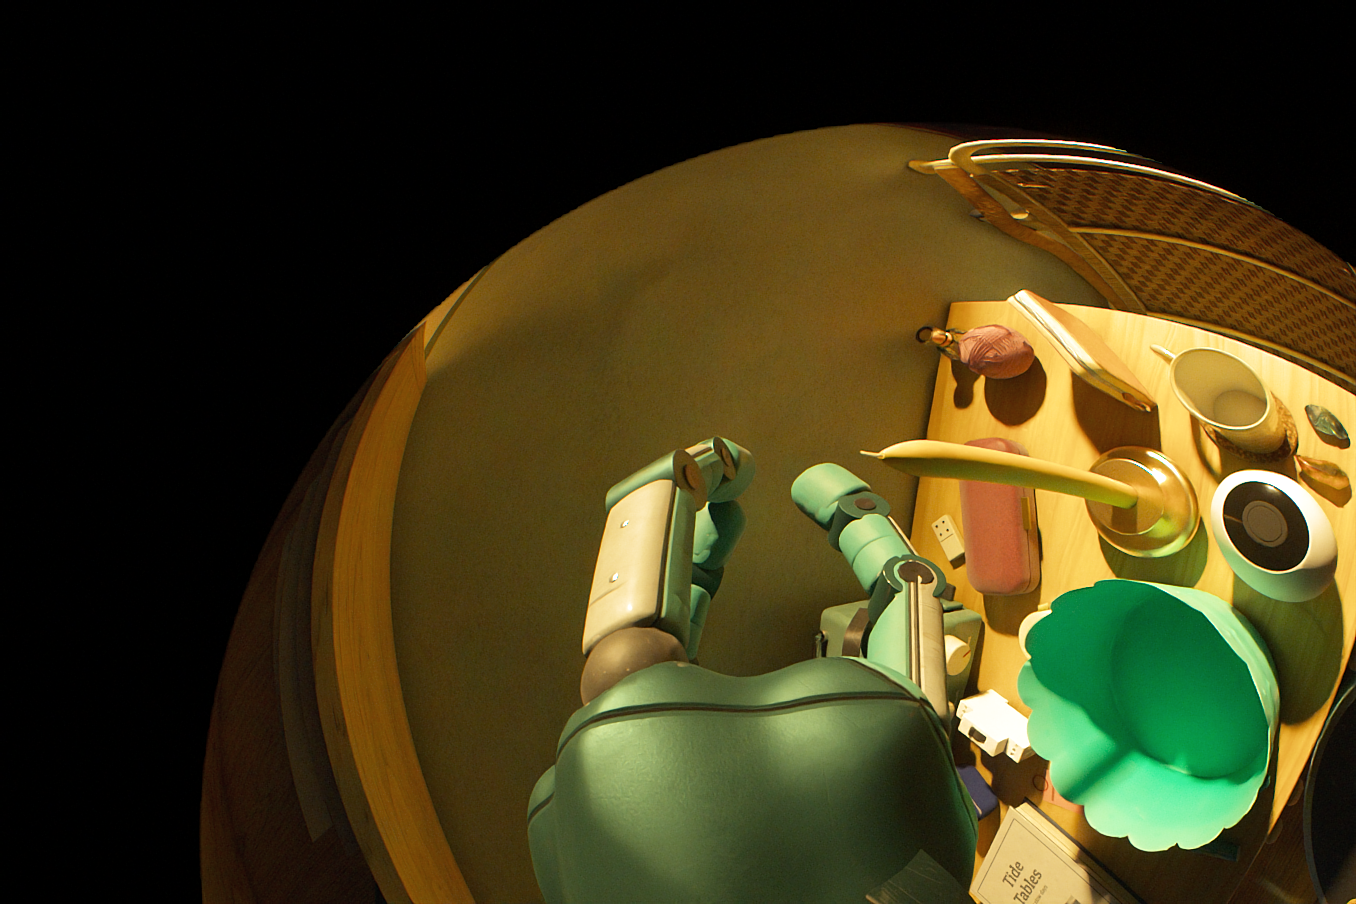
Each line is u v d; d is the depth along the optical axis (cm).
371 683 14.9
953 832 10.0
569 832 7.5
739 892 7.5
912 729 8.6
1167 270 22.2
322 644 7.0
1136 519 33.6
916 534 55.4
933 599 14.4
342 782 11.3
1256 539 24.9
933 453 19.7
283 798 12.8
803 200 11.9
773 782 7.9
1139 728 47.7
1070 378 33.8
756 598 48.2
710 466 10.7
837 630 48.8
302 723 8.1
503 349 10.5
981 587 48.7
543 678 36.0
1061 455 39.6
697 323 22.8
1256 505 23.6
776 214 13.1
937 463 20.1
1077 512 41.8
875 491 49.3
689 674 7.8
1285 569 24.6
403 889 16.7
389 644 19.5
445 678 27.8
